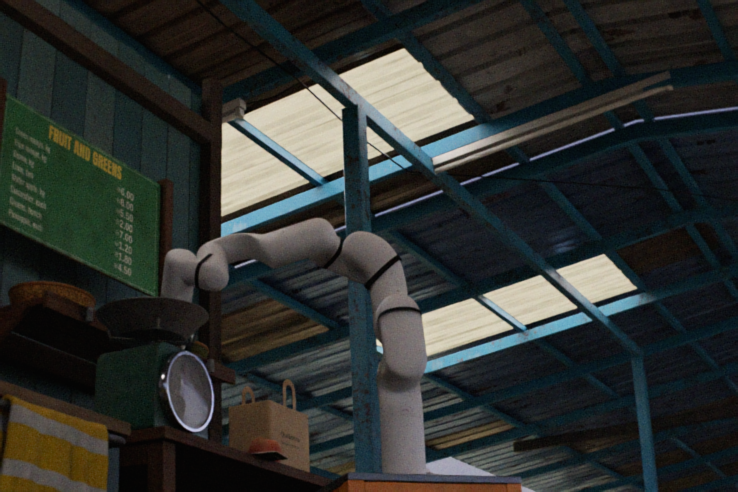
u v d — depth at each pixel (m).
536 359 9.322
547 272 7.189
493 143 5.743
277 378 8.813
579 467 12.808
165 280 2.838
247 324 7.798
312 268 7.220
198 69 5.132
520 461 12.133
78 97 3.589
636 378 8.835
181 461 2.613
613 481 13.463
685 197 7.048
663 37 5.303
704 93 5.756
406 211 6.477
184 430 2.543
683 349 9.736
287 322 7.883
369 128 5.803
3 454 1.904
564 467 12.122
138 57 3.927
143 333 2.628
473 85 5.576
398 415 2.640
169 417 2.517
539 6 5.064
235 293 7.327
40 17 3.416
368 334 4.788
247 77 5.247
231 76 5.220
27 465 1.930
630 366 9.903
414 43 5.119
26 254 3.235
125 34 4.791
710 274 8.009
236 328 7.832
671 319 8.787
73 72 3.589
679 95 5.812
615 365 9.302
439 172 5.853
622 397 10.412
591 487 13.559
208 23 4.848
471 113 5.712
